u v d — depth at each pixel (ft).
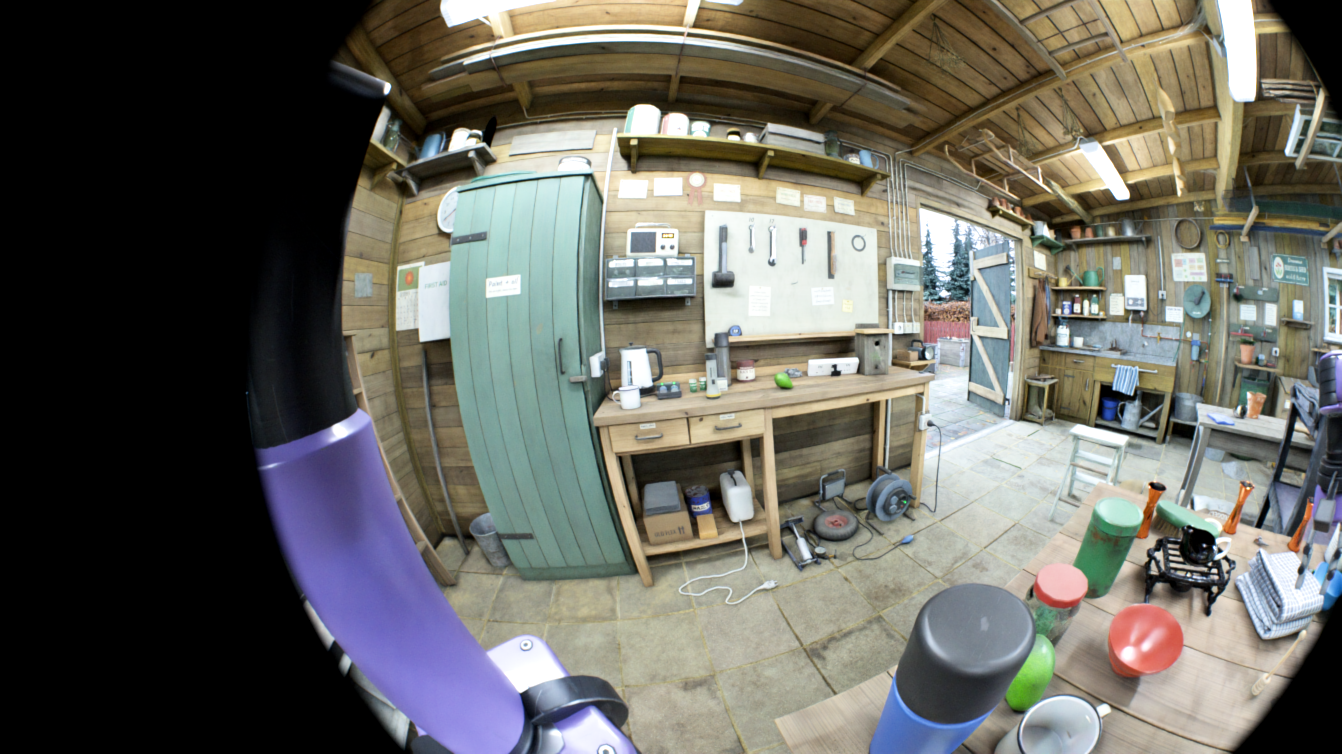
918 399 6.014
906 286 7.207
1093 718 0.290
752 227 5.459
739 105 5.125
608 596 3.370
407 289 2.483
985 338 12.595
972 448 8.993
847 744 0.557
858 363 5.990
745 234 5.516
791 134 5.053
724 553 4.864
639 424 3.609
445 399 3.149
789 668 2.675
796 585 4.187
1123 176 6.181
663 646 2.748
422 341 2.601
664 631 3.002
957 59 2.666
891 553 4.866
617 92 3.976
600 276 4.452
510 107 2.953
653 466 5.227
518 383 3.049
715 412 4.019
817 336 6.083
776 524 4.711
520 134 3.245
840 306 6.591
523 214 2.814
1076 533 1.495
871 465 7.570
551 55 2.117
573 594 3.172
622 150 4.150
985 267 12.199
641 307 4.905
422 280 2.481
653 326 5.039
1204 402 5.997
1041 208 10.413
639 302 4.879
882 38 3.467
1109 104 3.725
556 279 3.194
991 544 4.705
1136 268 8.290
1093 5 1.348
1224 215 3.783
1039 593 0.846
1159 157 4.589
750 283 5.674
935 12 2.836
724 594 3.890
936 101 5.207
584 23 2.161
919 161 7.352
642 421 3.585
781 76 3.932
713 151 4.813
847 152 6.358
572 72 2.655
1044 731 0.404
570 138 3.741
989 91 4.572
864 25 3.294
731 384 5.124
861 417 7.253
